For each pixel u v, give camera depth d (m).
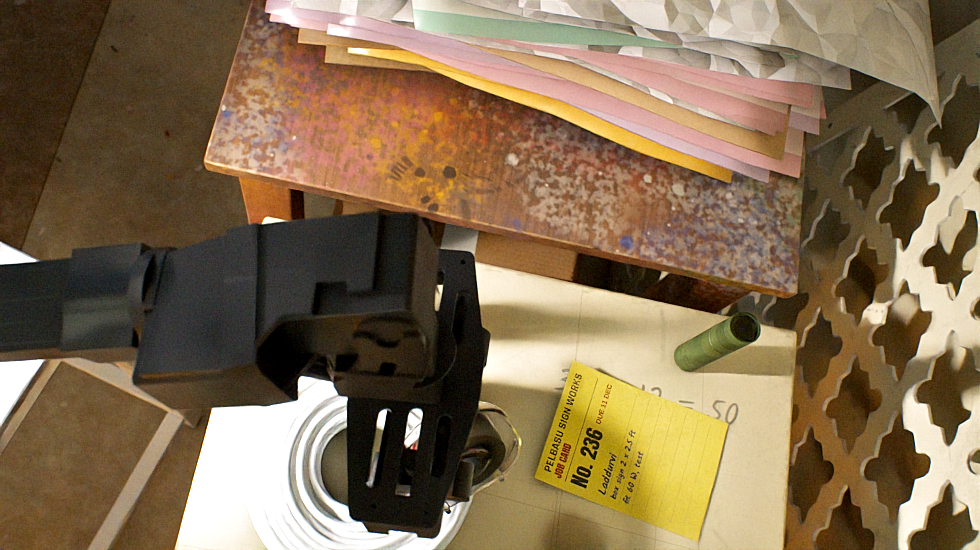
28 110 1.565
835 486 0.911
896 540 0.813
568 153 0.846
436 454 0.445
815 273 1.048
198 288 0.355
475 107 0.843
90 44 1.621
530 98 0.829
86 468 1.413
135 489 1.293
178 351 0.342
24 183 1.527
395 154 0.815
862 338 0.936
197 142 1.602
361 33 0.754
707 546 0.740
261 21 0.830
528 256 1.267
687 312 0.798
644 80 0.761
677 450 0.758
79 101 1.586
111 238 1.525
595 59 0.758
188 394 0.353
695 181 0.862
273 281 0.348
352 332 0.351
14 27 1.605
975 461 0.836
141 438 1.440
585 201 0.835
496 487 0.723
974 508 0.742
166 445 1.318
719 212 0.856
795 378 1.027
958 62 0.917
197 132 1.608
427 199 0.808
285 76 0.818
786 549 0.956
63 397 1.438
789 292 0.846
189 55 1.648
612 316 0.784
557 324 0.773
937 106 0.828
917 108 1.063
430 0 0.719
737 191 0.867
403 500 0.419
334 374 0.374
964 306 0.815
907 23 0.793
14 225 1.503
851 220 1.011
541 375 0.757
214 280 0.355
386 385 0.387
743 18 0.721
